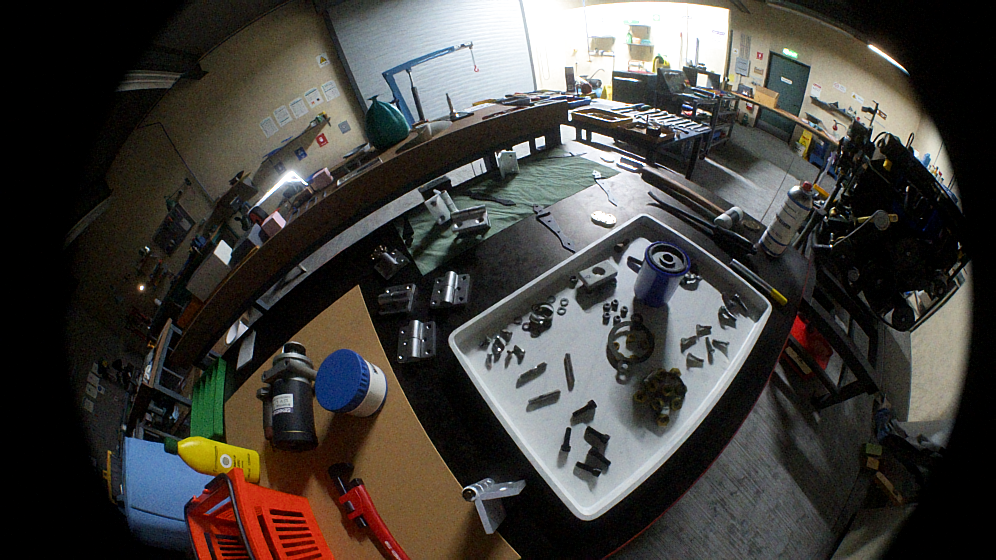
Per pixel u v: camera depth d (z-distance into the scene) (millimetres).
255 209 625
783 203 305
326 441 308
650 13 1594
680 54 1871
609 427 280
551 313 392
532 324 388
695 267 390
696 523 581
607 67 2981
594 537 200
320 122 2150
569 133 2873
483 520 182
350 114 2485
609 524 207
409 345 378
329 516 227
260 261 494
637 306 375
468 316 420
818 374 633
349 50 1706
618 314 373
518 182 657
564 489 243
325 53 1570
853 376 600
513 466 274
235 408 356
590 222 513
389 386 359
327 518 224
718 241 431
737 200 1667
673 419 267
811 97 1468
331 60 1706
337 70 1874
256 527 105
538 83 3655
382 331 430
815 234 690
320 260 2068
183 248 1647
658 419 266
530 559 193
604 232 489
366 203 621
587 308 388
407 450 296
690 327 336
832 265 1070
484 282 458
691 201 519
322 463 284
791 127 2432
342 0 982
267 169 2184
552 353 355
